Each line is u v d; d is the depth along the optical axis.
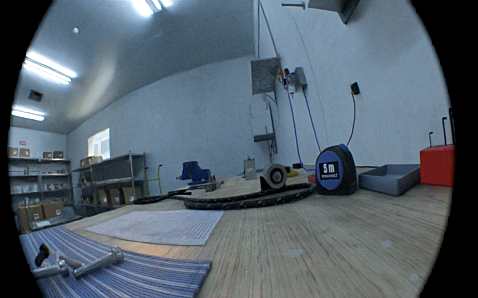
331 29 0.393
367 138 0.354
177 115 3.138
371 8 0.169
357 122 0.398
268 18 1.213
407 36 0.103
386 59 0.196
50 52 0.885
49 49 0.827
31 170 1.910
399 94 0.186
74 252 0.095
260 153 2.917
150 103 3.237
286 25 0.832
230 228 0.198
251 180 0.732
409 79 0.141
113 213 0.334
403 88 0.168
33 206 0.937
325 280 0.069
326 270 0.077
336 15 0.328
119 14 1.250
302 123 0.997
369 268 0.057
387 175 0.203
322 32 0.461
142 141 3.235
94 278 0.070
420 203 0.070
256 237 0.159
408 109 0.166
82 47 1.339
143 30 1.742
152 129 3.208
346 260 0.077
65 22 0.731
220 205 0.295
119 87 2.917
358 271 0.060
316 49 0.562
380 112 0.274
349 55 0.349
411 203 0.083
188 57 2.751
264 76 1.495
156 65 2.700
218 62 3.063
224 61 3.049
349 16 0.264
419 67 0.102
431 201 0.056
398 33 0.125
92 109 3.242
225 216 0.254
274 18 1.034
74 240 0.125
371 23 0.196
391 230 0.074
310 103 0.794
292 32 0.775
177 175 3.104
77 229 0.179
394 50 0.159
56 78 1.382
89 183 3.182
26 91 0.921
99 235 0.173
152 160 3.187
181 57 2.696
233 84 3.012
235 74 3.012
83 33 1.128
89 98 2.712
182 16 1.748
